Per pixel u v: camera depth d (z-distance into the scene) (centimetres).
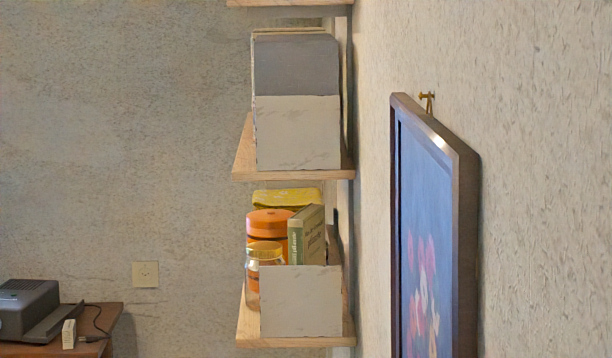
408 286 89.4
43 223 304.2
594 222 37.7
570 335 41.3
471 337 60.7
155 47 295.3
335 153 157.7
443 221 68.7
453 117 68.1
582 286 39.4
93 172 301.5
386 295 116.8
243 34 294.3
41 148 300.5
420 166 79.8
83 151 300.5
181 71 296.3
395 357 97.1
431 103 75.9
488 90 56.4
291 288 161.3
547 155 44.1
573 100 40.0
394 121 93.5
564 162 41.5
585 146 38.6
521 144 48.8
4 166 301.6
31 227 304.4
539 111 45.3
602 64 36.4
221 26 294.1
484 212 58.2
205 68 296.1
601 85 36.5
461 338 60.7
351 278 172.3
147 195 302.4
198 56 295.5
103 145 300.1
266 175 158.2
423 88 82.4
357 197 160.5
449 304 67.0
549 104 43.6
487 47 56.4
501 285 54.1
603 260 36.8
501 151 53.3
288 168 158.2
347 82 167.0
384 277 118.7
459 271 60.1
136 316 308.4
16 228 304.5
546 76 44.0
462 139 64.8
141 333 309.2
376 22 122.5
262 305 161.8
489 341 57.7
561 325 42.6
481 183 58.9
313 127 157.1
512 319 51.7
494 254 55.7
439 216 70.5
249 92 297.0
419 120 75.1
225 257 305.1
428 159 75.2
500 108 53.4
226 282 306.3
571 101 40.3
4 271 306.7
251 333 164.8
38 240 305.0
